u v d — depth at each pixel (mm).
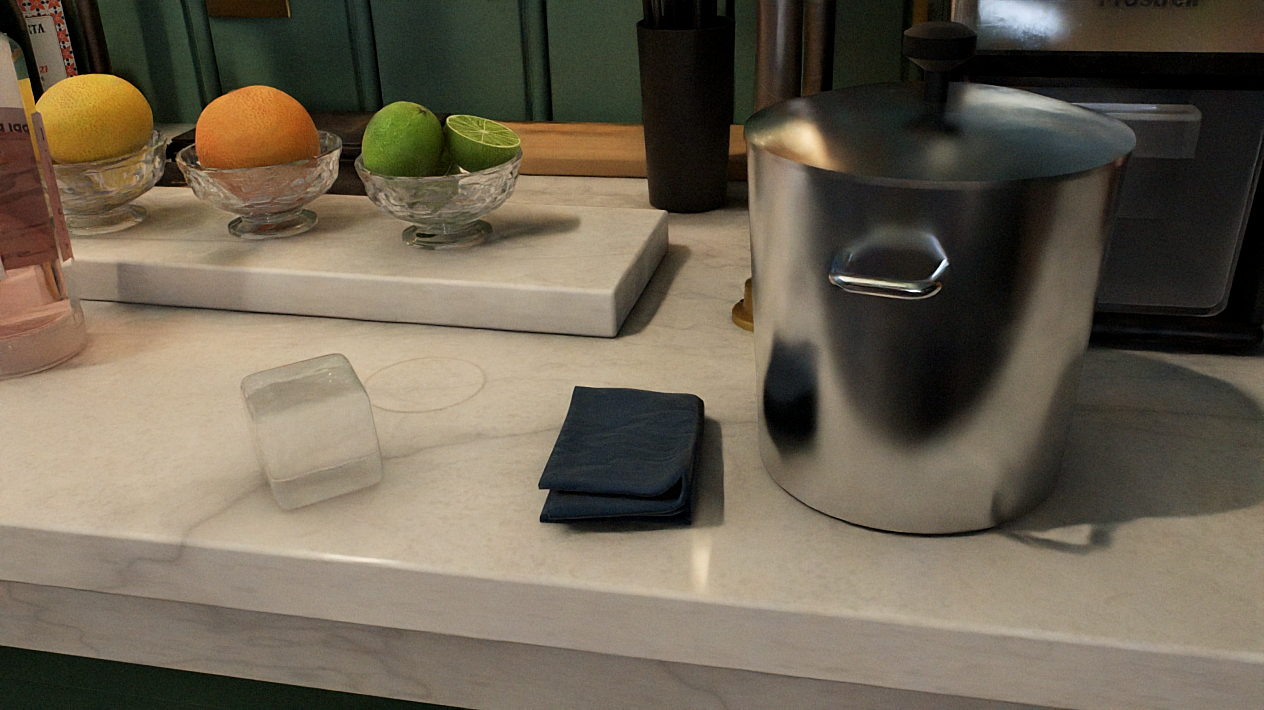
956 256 400
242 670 517
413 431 554
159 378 616
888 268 409
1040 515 473
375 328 670
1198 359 601
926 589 430
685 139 821
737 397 577
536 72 1065
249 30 1106
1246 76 540
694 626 436
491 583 448
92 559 490
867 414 440
